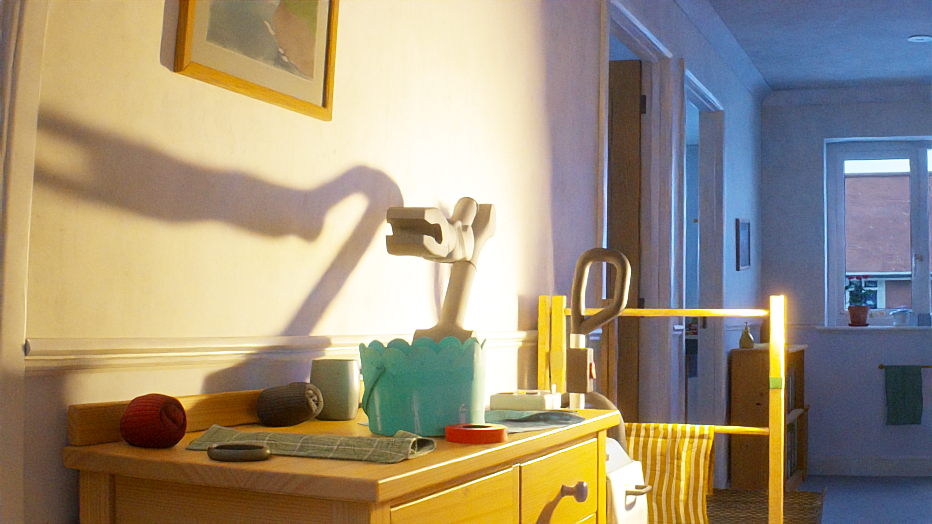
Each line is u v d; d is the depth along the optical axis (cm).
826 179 686.8
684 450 260.0
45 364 119.0
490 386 257.0
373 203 204.1
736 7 494.9
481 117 256.0
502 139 268.6
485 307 255.7
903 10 495.2
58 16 123.8
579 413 191.1
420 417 147.9
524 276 281.2
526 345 278.4
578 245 325.4
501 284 265.8
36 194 120.1
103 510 119.5
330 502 114.1
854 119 672.4
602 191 345.7
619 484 228.8
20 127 115.6
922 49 568.4
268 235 169.4
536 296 289.5
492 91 262.8
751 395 552.7
